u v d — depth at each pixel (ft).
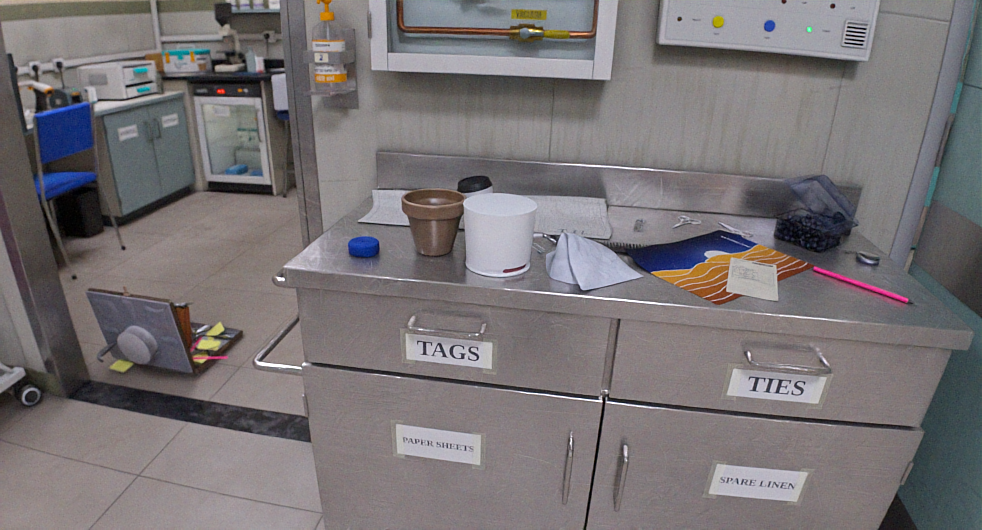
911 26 3.424
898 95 3.613
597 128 4.063
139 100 11.525
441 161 4.293
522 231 2.918
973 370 3.203
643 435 3.144
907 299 2.817
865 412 2.875
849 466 3.012
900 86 3.588
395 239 3.467
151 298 6.238
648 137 4.030
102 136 10.637
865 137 3.765
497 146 4.236
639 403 3.088
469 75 4.059
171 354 6.588
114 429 5.819
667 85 3.866
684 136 3.985
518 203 3.024
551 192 4.251
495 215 2.836
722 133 3.932
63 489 4.983
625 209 4.137
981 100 3.264
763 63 3.699
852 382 2.817
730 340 2.837
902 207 3.906
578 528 3.514
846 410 2.888
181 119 12.829
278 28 13.786
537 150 4.199
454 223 3.168
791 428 2.972
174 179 12.825
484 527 3.644
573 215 3.868
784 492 3.151
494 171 4.257
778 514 3.225
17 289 5.691
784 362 2.836
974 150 3.336
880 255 3.448
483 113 4.153
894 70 3.555
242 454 5.602
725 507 3.263
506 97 4.080
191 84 12.967
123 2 12.878
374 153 4.417
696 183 4.047
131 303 6.275
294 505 5.035
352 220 3.767
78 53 11.782
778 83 3.733
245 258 10.120
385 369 3.267
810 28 3.386
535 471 3.378
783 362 2.837
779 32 3.433
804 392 2.885
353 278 3.003
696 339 2.866
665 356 2.934
